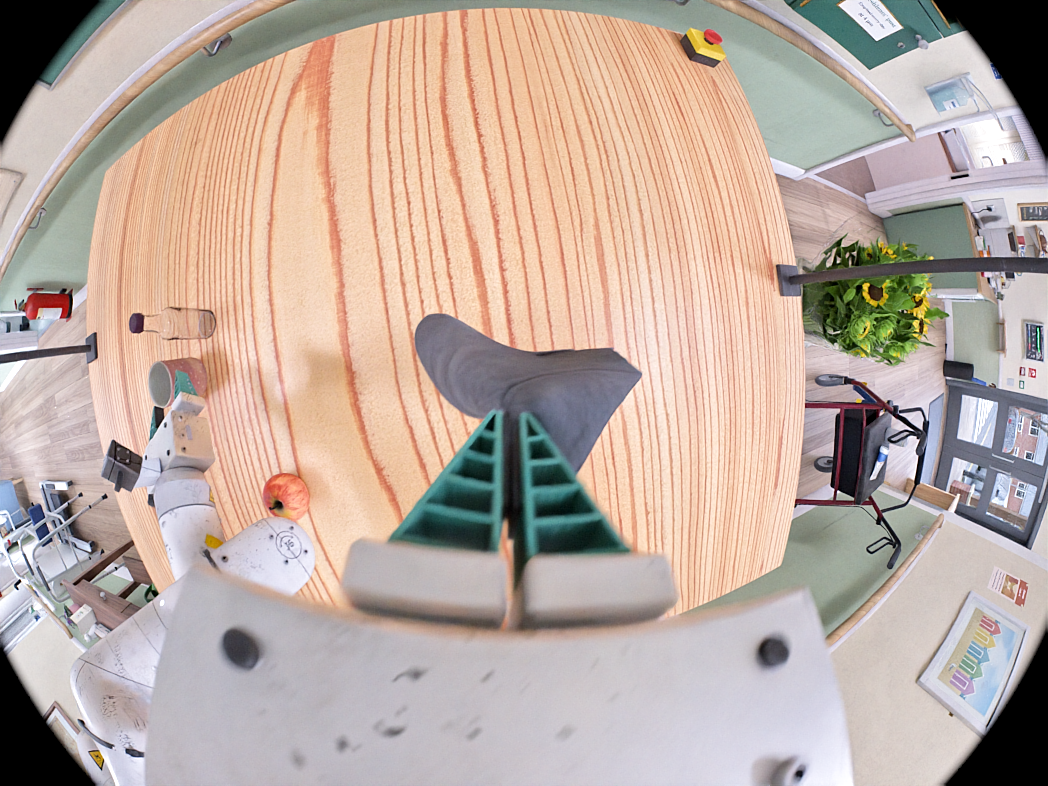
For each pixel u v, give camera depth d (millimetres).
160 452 222
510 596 525
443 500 80
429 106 398
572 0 432
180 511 207
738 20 381
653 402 505
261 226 393
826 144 860
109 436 377
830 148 879
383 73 374
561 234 454
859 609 636
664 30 405
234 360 416
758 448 548
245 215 384
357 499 471
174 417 231
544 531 71
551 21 385
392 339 447
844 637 623
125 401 380
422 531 72
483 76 398
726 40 480
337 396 447
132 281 351
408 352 452
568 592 52
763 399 534
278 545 245
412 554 54
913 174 953
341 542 477
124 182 295
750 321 510
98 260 313
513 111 416
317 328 430
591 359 185
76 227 389
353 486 467
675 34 409
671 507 537
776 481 568
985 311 1108
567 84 415
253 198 381
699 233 477
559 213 449
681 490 535
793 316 522
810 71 463
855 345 654
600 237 461
